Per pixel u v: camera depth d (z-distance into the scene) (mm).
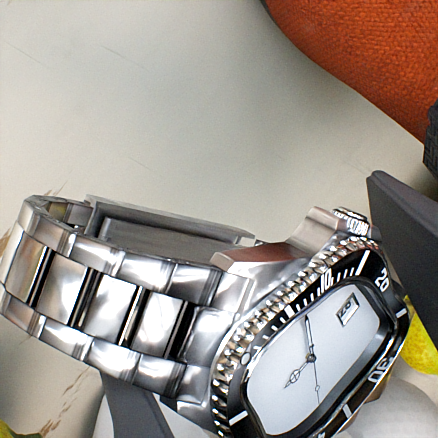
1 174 236
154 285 157
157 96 243
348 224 174
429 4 198
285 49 253
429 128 206
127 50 231
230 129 260
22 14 213
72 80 229
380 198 192
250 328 162
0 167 234
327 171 287
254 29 244
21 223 166
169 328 159
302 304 166
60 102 231
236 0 237
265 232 291
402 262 194
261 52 250
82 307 159
